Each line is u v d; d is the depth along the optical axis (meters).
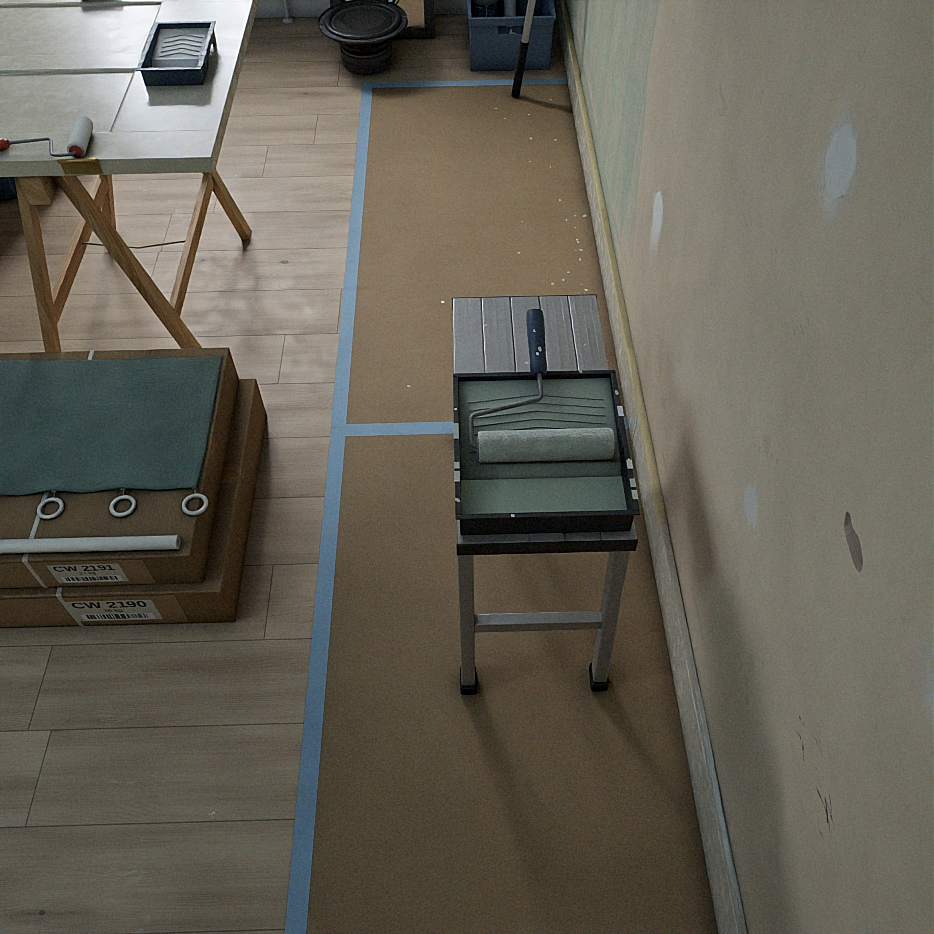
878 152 0.919
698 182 1.598
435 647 1.861
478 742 1.736
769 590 1.279
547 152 2.967
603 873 1.587
